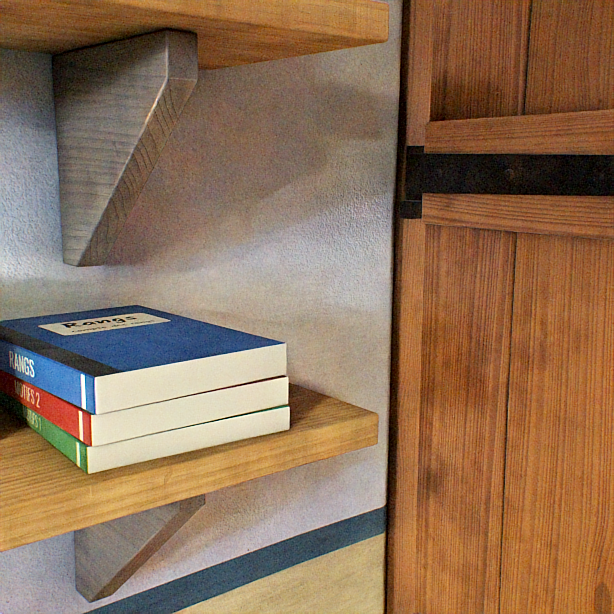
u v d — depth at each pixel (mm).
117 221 649
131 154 586
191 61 543
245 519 877
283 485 903
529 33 791
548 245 789
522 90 799
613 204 709
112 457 513
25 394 581
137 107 570
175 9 479
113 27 536
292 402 659
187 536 833
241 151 806
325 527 952
